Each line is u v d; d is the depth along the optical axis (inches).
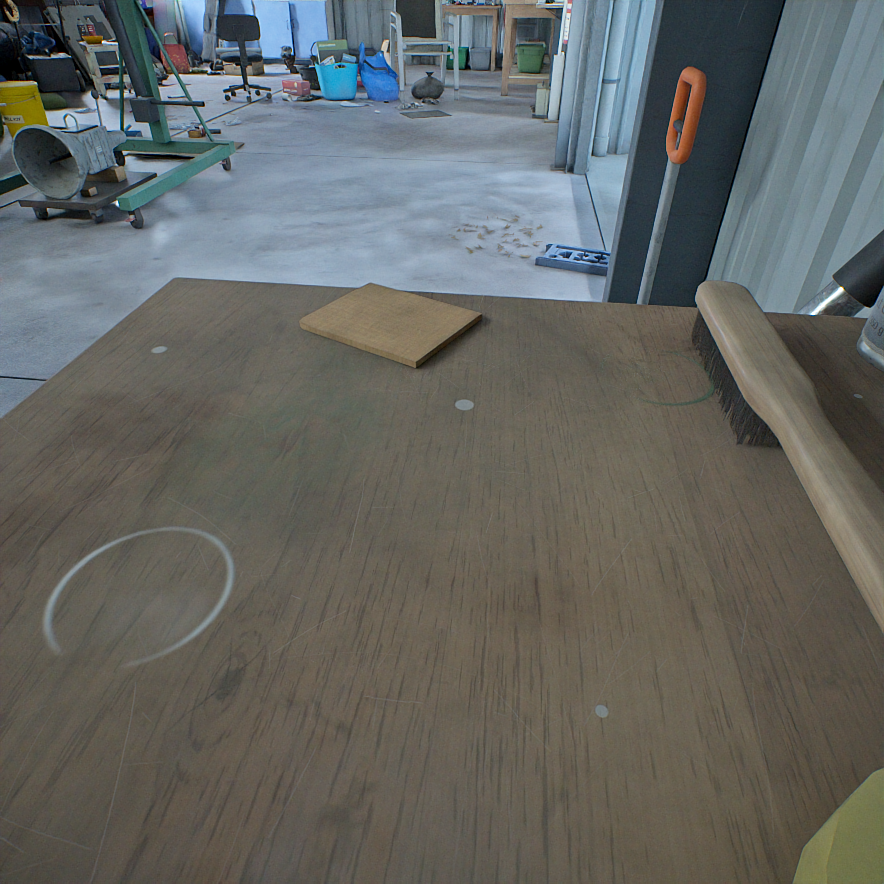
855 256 19.88
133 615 8.21
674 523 9.73
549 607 8.39
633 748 6.85
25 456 10.90
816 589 8.69
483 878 5.84
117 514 9.75
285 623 8.13
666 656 7.80
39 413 11.98
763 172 40.55
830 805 6.40
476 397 12.62
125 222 118.16
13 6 101.21
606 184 144.66
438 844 6.07
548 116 208.69
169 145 147.70
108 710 7.14
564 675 7.57
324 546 9.25
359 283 95.58
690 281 50.91
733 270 44.62
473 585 8.68
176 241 109.93
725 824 6.24
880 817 5.46
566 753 6.80
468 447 11.26
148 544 9.24
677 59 41.67
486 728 7.02
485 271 100.15
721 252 47.74
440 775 6.60
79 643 7.85
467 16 333.57
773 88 40.71
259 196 133.38
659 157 45.49
